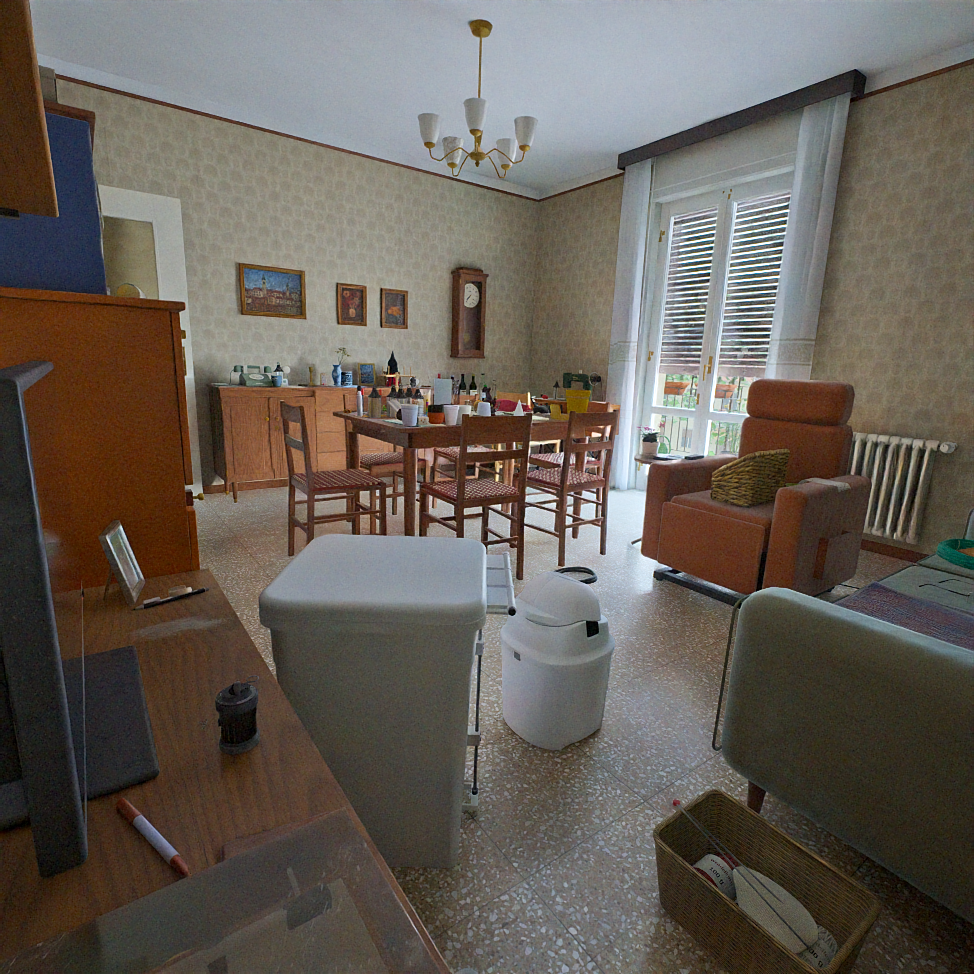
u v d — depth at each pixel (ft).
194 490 13.615
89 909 1.748
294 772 2.356
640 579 9.658
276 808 2.165
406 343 16.942
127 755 2.355
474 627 3.510
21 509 1.408
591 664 5.120
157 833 1.994
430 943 1.683
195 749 2.472
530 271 19.103
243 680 3.010
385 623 3.445
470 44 10.259
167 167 12.679
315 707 3.665
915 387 10.768
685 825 3.937
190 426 13.295
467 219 17.330
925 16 9.010
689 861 4.002
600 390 17.327
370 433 10.286
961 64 9.747
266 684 2.980
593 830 4.382
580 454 11.386
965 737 3.113
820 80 11.075
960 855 3.185
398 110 13.068
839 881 3.467
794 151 12.062
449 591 3.653
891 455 10.832
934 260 10.343
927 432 10.683
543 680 5.101
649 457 11.199
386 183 15.648
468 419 8.254
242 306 14.069
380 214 15.718
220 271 13.693
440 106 12.787
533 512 13.817
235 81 11.961
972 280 9.935
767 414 9.623
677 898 3.601
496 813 4.514
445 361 17.849
